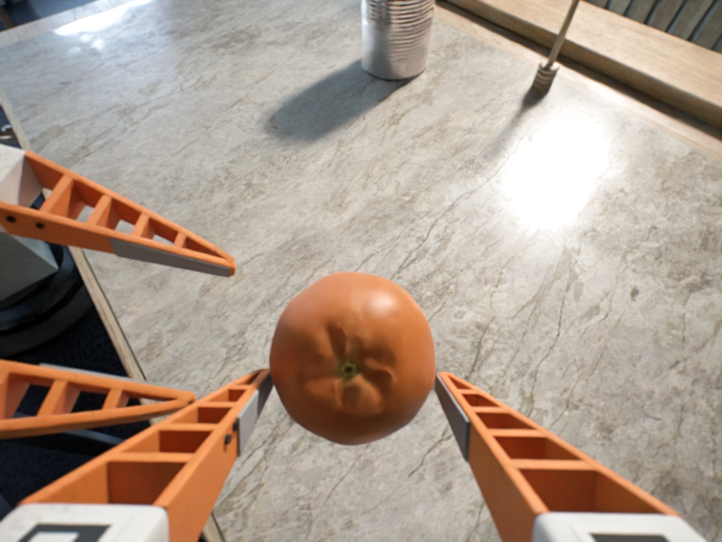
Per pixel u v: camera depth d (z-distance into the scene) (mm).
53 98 417
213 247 148
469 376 239
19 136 385
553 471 83
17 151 138
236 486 211
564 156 341
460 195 320
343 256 291
